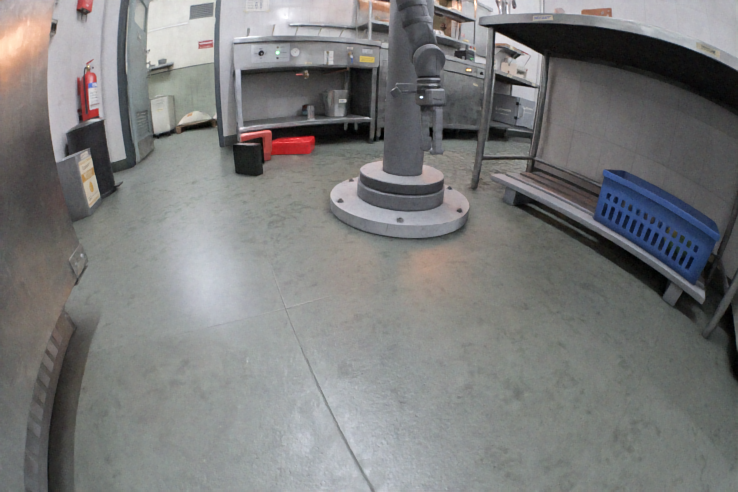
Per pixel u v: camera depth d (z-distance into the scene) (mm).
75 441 204
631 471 208
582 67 1029
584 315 564
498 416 372
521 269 741
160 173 1590
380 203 949
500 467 294
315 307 596
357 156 1822
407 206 930
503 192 1337
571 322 547
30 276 215
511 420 362
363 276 699
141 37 1713
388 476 298
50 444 161
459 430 358
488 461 306
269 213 1005
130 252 734
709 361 314
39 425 152
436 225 867
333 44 1701
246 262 728
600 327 522
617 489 193
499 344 509
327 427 364
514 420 361
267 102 2251
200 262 715
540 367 449
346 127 2650
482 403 397
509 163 1999
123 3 1070
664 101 673
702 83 380
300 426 361
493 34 944
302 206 1066
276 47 1541
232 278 664
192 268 688
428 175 997
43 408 186
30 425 127
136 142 1909
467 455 319
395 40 752
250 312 567
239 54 1455
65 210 353
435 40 577
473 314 587
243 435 333
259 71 1912
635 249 675
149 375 385
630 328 502
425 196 926
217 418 349
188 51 3478
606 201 789
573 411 352
